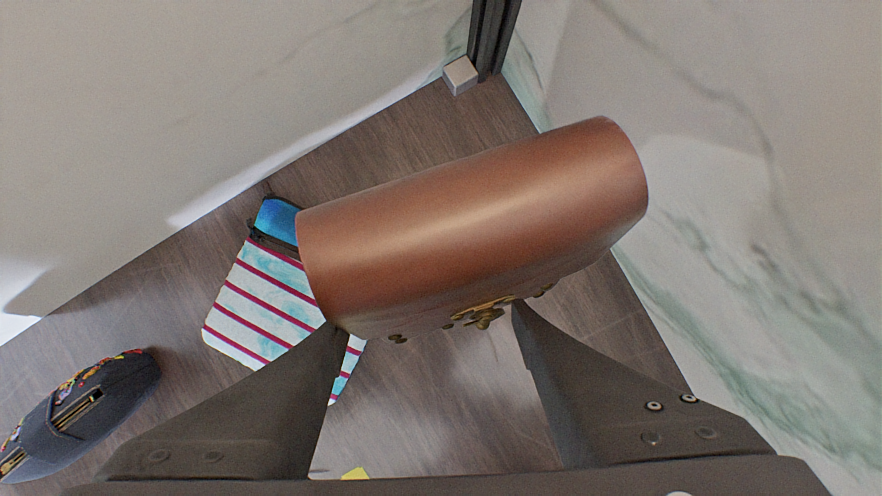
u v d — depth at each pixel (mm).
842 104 194
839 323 264
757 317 344
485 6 435
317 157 560
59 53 239
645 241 457
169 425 121
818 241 250
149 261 553
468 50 527
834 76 190
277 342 528
